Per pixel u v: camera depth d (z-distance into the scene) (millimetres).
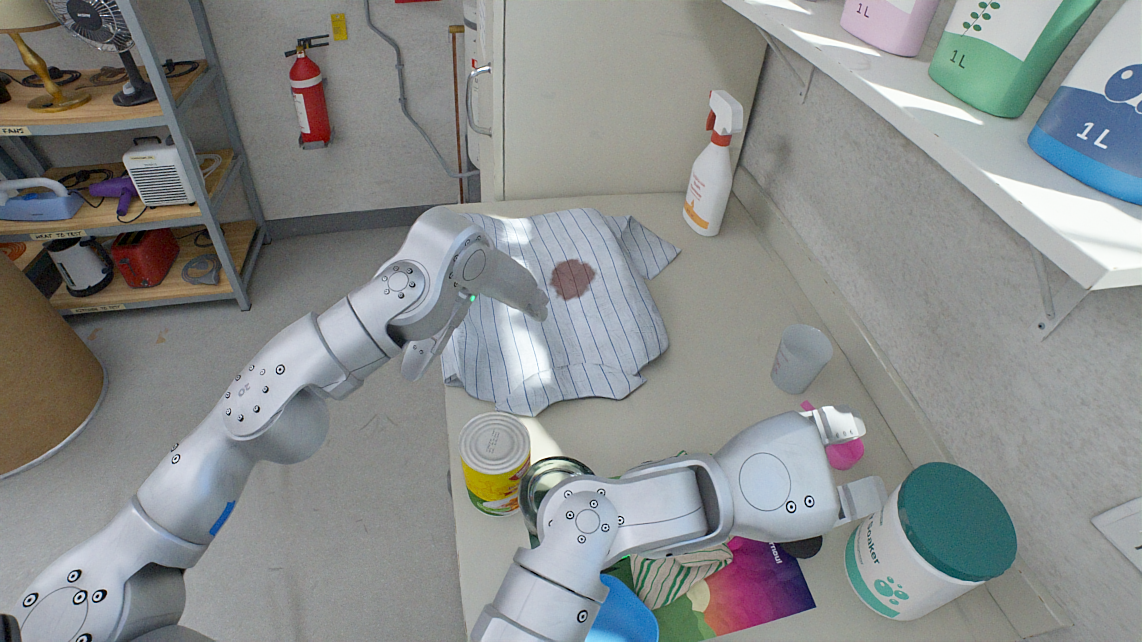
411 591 1340
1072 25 354
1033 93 393
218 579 1288
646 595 528
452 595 1344
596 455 678
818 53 484
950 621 529
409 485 1568
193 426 1623
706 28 904
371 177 2270
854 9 526
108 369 1747
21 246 1908
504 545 585
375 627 1259
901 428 699
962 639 515
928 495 489
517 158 1018
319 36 1767
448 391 733
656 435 704
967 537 456
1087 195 317
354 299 387
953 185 598
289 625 1232
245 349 1880
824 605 545
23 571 1253
